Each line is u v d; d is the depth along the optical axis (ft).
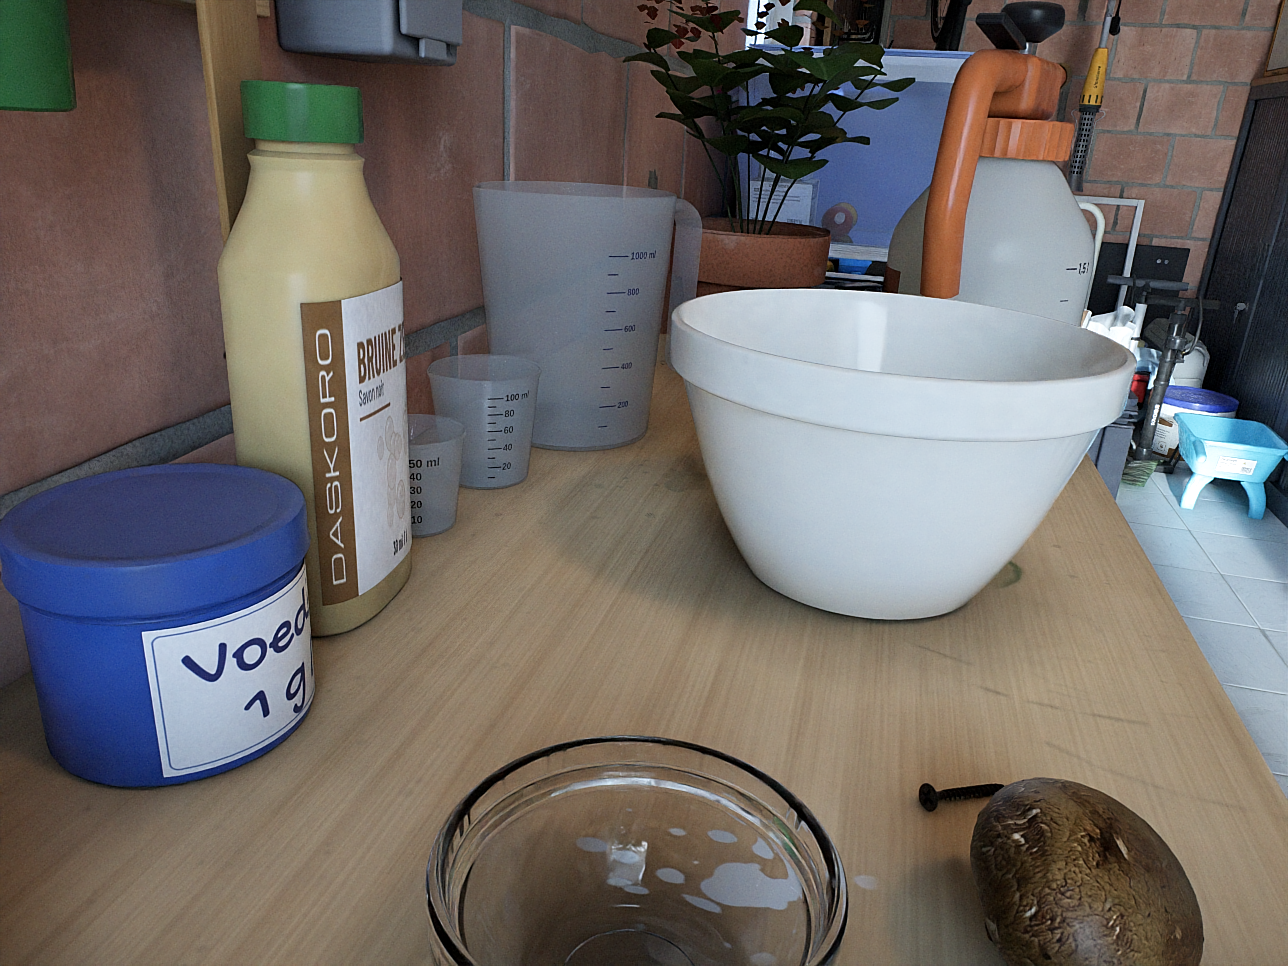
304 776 0.944
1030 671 1.210
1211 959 0.793
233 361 1.075
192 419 1.325
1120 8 12.466
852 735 1.060
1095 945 0.665
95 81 1.079
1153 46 12.512
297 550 0.950
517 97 2.229
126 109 1.127
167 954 0.740
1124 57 12.633
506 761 0.983
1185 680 1.211
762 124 2.540
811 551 1.240
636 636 1.238
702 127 4.292
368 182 1.658
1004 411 1.063
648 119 3.393
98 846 0.842
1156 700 1.163
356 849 0.855
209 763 0.921
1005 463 1.119
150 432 1.242
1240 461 9.551
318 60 1.470
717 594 1.362
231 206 1.115
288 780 0.937
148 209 1.183
